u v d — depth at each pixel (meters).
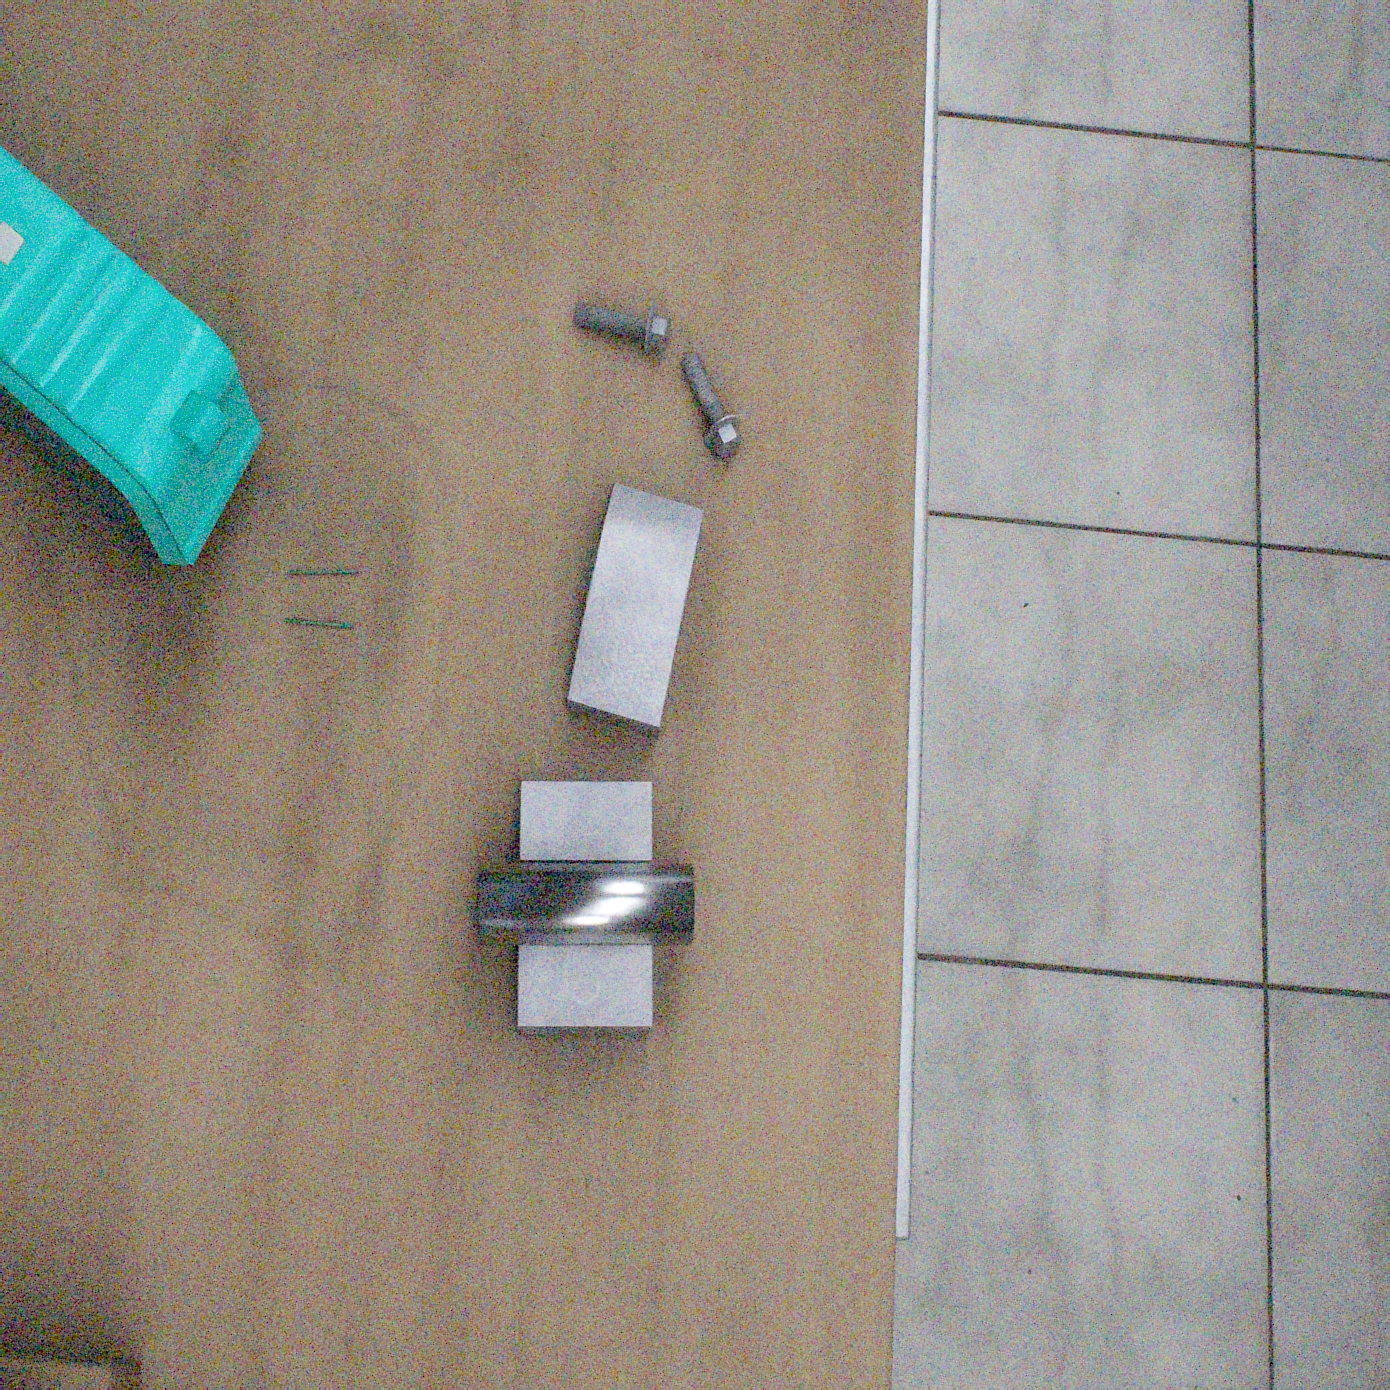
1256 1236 1.480
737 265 0.646
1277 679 1.578
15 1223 0.565
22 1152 0.569
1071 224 1.655
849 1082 0.589
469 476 0.623
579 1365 0.566
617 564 0.599
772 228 0.649
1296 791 1.559
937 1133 1.481
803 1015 0.593
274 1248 0.568
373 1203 0.572
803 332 0.642
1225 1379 1.455
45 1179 0.568
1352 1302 1.473
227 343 0.628
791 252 0.648
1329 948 1.532
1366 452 1.627
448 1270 0.570
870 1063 0.591
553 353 0.635
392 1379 0.562
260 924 0.588
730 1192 0.580
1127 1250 1.471
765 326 0.641
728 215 0.649
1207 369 1.634
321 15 0.656
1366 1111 1.506
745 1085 0.587
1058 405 1.618
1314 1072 1.510
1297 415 1.630
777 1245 0.577
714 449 0.631
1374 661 1.587
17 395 0.550
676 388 0.635
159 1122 0.574
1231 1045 1.510
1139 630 1.580
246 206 0.639
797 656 0.617
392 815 0.598
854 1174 0.583
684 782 0.606
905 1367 1.442
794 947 0.597
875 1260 0.578
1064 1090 1.494
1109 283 1.646
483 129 0.650
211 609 0.608
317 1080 0.579
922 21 0.670
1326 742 1.569
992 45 1.688
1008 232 1.650
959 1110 1.486
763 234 0.649
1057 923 1.522
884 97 0.663
